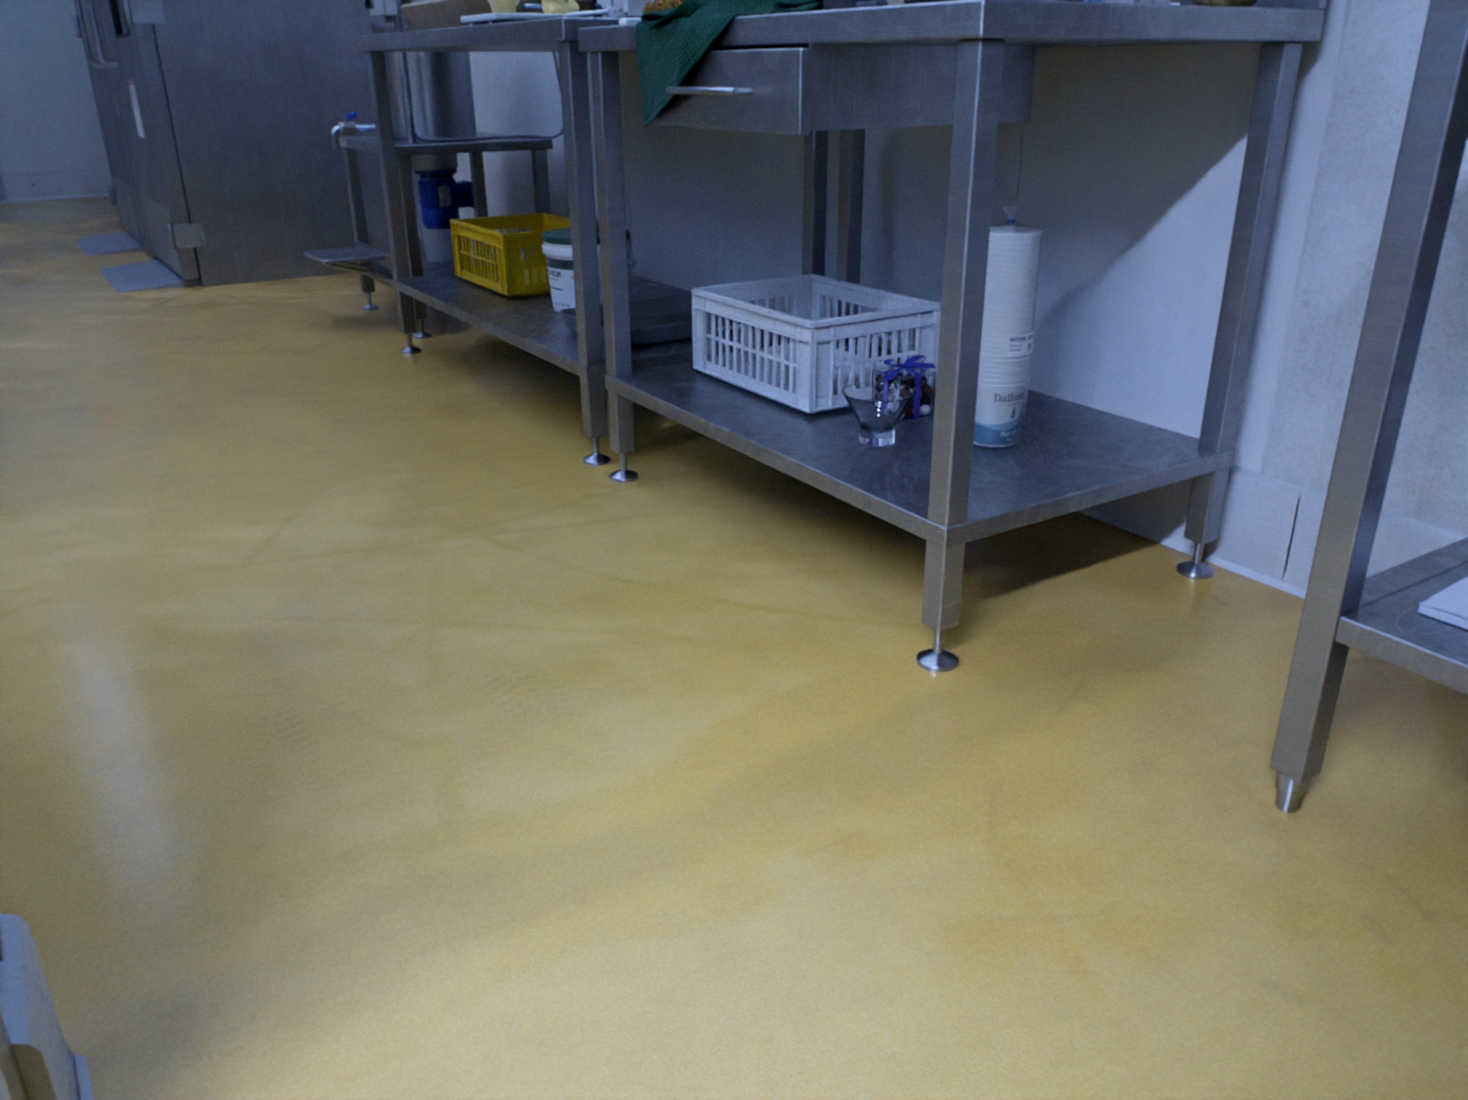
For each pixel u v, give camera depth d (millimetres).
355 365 3327
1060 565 1960
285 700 1557
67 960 1104
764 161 2856
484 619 1783
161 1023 1030
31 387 3119
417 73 3576
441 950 1113
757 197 2915
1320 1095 949
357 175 3929
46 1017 890
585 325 2354
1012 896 1180
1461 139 1021
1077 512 2192
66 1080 915
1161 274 1958
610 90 2084
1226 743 1443
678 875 1214
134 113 4666
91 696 1571
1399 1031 1012
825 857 1240
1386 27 1570
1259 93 1634
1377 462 1130
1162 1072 972
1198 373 1939
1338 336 1721
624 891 1191
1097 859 1234
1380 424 1111
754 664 1642
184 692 1579
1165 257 1944
